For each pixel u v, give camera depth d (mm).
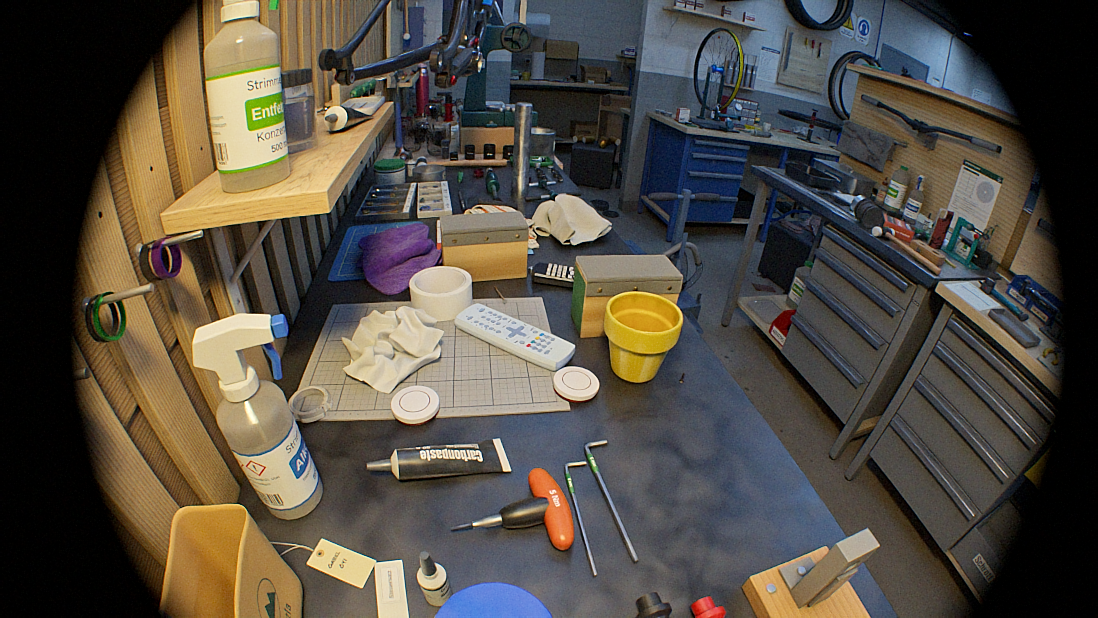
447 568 381
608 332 589
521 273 835
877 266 1384
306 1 628
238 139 303
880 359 1435
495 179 1225
